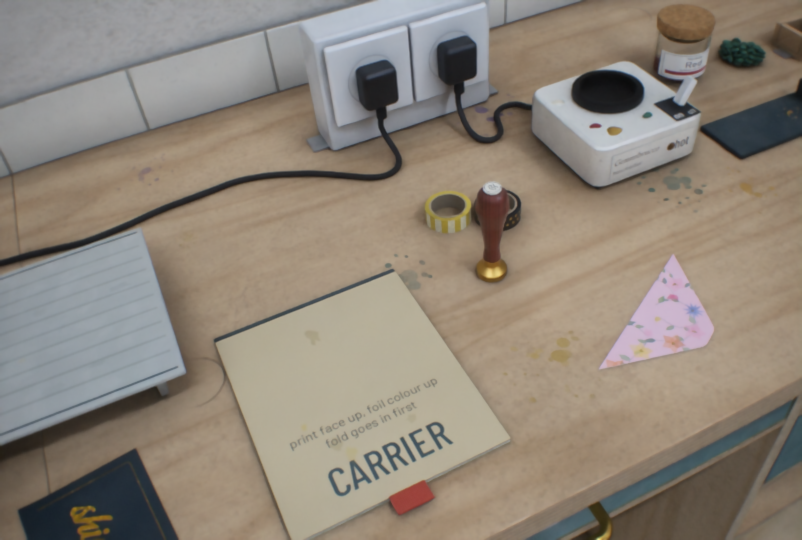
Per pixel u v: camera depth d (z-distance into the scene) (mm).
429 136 773
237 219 699
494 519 469
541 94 723
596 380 539
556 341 567
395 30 697
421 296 611
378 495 482
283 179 738
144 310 570
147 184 748
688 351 552
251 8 789
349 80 707
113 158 786
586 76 725
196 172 757
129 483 505
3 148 756
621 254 629
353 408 531
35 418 503
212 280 642
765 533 1231
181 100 811
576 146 682
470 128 759
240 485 499
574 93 706
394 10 708
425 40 716
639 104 697
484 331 579
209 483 502
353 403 534
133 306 574
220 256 664
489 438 506
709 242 632
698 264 614
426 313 597
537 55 874
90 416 549
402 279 626
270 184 734
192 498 495
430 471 491
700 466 655
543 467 493
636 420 513
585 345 563
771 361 539
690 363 544
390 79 697
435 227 664
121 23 740
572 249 638
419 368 552
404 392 538
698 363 543
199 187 738
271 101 844
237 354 575
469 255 641
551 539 607
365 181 727
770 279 596
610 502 612
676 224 650
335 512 476
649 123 675
